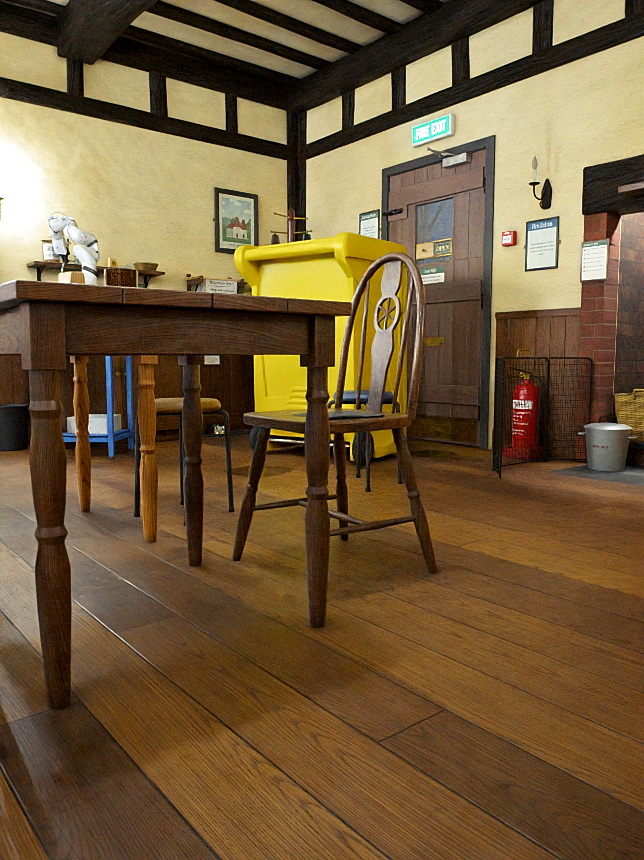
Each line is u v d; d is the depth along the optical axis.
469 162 4.551
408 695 1.239
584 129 3.910
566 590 1.800
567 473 3.603
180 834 0.874
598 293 3.896
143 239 5.188
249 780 0.988
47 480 1.131
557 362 4.148
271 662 1.374
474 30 4.407
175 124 5.258
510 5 4.093
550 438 4.209
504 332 4.437
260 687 1.269
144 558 2.086
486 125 4.438
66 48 4.579
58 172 4.754
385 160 5.179
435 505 2.842
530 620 1.594
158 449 4.571
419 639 1.487
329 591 1.794
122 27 4.300
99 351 1.184
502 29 4.292
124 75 4.988
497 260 4.442
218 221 5.559
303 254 3.823
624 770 1.010
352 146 5.458
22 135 4.585
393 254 2.021
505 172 4.348
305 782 0.983
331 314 1.450
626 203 3.707
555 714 1.171
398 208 5.087
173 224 5.332
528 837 0.868
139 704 1.205
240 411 5.865
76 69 4.760
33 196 4.663
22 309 1.115
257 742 1.086
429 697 1.232
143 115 5.090
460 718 1.159
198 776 0.997
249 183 5.733
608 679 1.299
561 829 0.883
